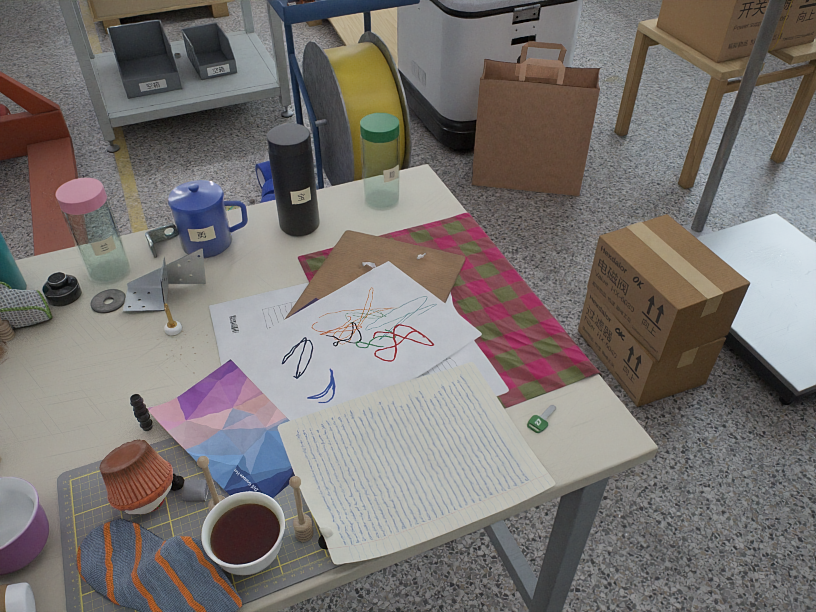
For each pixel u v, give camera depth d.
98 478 0.841
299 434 0.886
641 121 2.934
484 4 2.361
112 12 3.495
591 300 1.936
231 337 1.012
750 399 1.873
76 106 3.009
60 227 2.262
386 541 0.781
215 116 2.952
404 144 2.126
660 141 2.819
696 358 1.798
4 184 2.586
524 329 1.026
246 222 1.155
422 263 1.125
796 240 2.203
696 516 1.625
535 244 2.343
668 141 2.819
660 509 1.638
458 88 2.553
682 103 3.047
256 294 1.079
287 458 0.861
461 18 2.381
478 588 1.501
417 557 1.551
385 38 3.395
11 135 2.582
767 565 1.540
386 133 1.133
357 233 1.181
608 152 2.758
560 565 1.097
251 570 0.721
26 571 0.761
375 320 1.031
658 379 1.796
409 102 2.924
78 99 3.054
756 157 2.736
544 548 1.567
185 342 1.006
